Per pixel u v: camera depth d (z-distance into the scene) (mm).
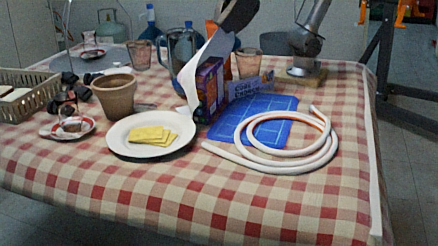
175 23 3171
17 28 2666
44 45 2971
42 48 2952
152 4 3011
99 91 809
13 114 836
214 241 575
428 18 4752
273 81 1015
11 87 1005
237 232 562
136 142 757
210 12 3030
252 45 3025
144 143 757
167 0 3111
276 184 627
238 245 565
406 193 1622
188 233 584
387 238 529
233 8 863
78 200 639
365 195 588
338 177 634
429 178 1713
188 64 869
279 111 861
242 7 882
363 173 643
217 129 814
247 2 894
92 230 1461
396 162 1862
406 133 2135
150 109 923
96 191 635
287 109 898
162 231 592
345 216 535
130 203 613
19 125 846
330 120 838
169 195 605
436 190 1622
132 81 844
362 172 645
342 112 868
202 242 580
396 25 1969
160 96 998
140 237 1430
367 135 775
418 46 3824
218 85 887
